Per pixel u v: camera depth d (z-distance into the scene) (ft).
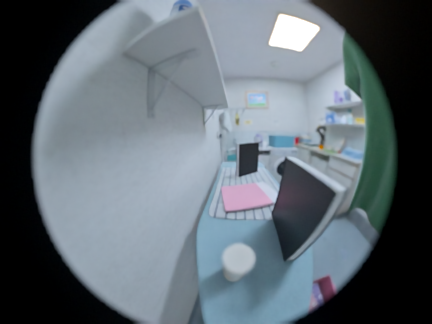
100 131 0.269
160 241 0.591
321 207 0.258
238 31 1.968
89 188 0.208
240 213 0.985
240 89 6.379
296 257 0.344
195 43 0.337
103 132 0.286
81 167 0.180
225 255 0.335
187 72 0.642
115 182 0.352
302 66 3.122
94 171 0.244
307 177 0.404
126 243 0.310
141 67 0.407
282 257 0.414
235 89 6.456
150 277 0.327
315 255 1.187
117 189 0.358
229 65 4.604
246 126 7.091
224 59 4.022
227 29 1.906
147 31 0.169
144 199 0.538
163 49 0.331
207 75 0.725
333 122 2.968
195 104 1.434
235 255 0.330
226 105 1.781
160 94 0.536
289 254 0.361
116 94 0.311
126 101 0.386
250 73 5.370
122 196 0.382
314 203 0.313
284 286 0.190
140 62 0.369
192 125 1.355
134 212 0.439
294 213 0.474
